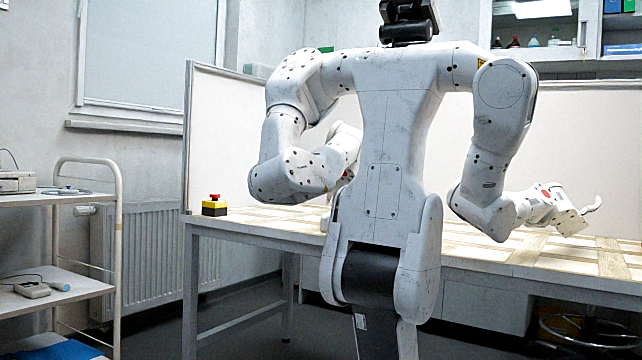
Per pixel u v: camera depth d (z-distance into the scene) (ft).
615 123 5.269
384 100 3.143
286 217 5.755
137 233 7.256
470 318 7.784
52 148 6.417
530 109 3.058
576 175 5.494
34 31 6.068
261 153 3.173
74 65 6.905
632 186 5.194
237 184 6.446
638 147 5.155
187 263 5.593
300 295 9.567
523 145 5.796
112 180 7.293
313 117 3.468
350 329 8.289
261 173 3.067
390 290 2.930
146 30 7.946
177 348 7.092
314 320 8.655
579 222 4.214
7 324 6.014
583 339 6.493
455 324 8.148
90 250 6.904
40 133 6.254
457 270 3.945
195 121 5.680
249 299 9.684
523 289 3.675
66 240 6.688
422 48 3.076
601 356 7.441
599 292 3.397
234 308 9.077
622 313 8.205
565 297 3.518
